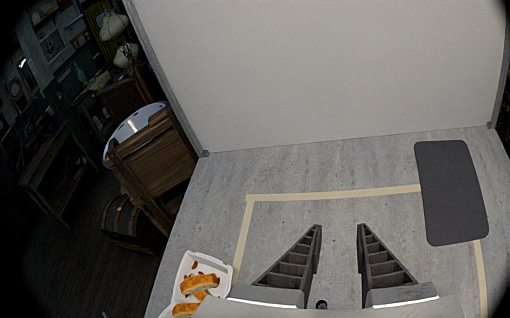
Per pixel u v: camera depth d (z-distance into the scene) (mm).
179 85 743
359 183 650
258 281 98
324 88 670
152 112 1332
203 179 837
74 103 2454
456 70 526
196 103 779
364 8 502
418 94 611
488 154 532
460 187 514
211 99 760
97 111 4252
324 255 549
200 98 764
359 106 684
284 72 661
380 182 629
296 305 77
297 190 699
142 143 924
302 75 657
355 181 658
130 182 964
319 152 768
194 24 604
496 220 405
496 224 399
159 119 909
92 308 1394
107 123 3069
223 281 549
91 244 1882
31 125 2948
